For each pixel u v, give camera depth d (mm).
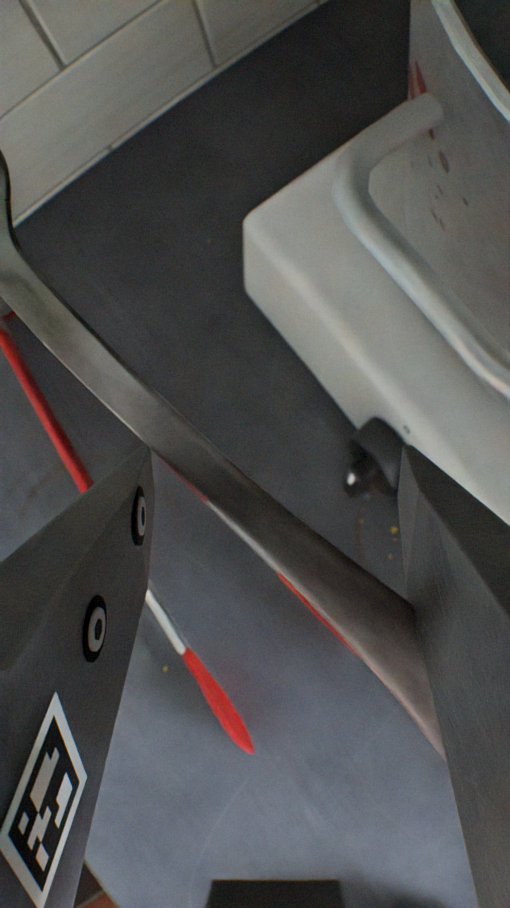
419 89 199
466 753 96
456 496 107
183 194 427
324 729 374
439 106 177
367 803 365
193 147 431
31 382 400
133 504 111
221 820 373
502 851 85
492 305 231
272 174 421
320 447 395
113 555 104
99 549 98
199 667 370
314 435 396
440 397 315
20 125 378
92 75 380
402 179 332
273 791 372
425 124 177
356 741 371
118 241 427
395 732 369
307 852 365
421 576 112
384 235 168
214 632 388
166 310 417
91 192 435
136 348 416
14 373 424
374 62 424
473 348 163
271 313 384
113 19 355
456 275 245
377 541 384
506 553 93
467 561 93
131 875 374
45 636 83
